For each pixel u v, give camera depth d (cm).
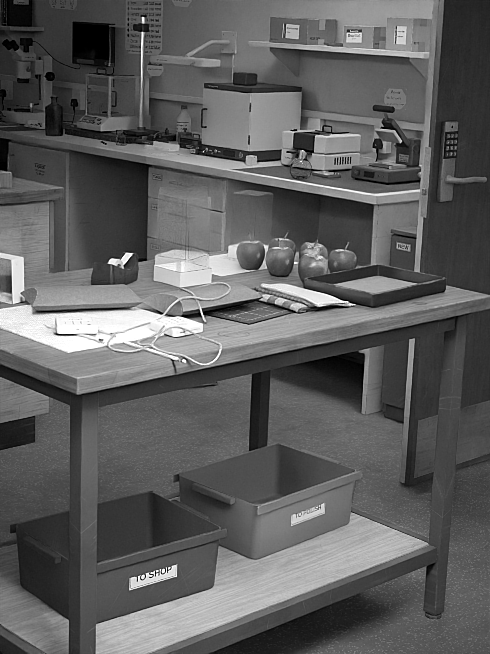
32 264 449.6
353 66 571.7
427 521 407.9
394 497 426.9
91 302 287.1
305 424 497.8
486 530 402.7
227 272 339.0
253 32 613.8
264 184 531.3
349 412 514.6
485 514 415.5
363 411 512.7
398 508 417.6
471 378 447.4
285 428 492.2
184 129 634.0
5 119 708.5
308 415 508.9
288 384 549.4
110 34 678.2
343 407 520.8
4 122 697.4
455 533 399.4
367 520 353.8
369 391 511.0
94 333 271.3
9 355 256.2
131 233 667.0
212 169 553.0
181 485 338.8
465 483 442.1
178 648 279.9
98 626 288.3
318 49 554.9
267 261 335.5
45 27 733.2
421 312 305.8
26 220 444.4
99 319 283.3
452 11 402.1
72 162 633.4
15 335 268.3
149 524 327.8
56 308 285.8
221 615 295.7
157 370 253.3
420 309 305.8
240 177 541.1
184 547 298.6
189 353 259.7
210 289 295.2
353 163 560.5
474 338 444.0
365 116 570.6
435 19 401.9
